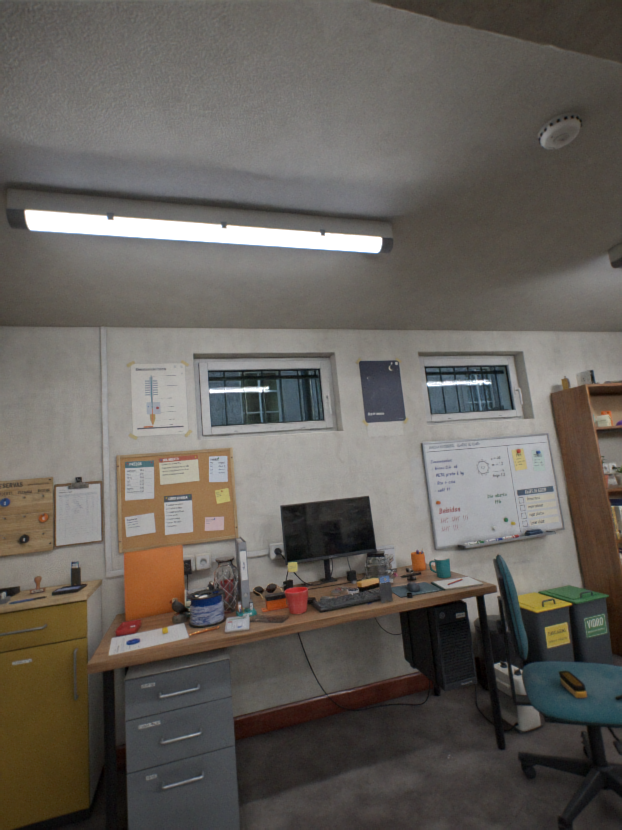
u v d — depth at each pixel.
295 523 2.383
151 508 2.349
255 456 2.566
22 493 2.184
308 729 2.314
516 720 2.139
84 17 0.866
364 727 2.284
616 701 1.559
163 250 1.728
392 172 1.401
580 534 3.043
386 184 1.457
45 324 2.336
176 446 2.451
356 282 2.182
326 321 2.691
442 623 2.020
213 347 2.605
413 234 1.785
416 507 2.800
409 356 2.974
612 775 1.610
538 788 1.751
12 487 2.176
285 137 1.217
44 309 2.154
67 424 2.315
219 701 1.710
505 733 2.123
